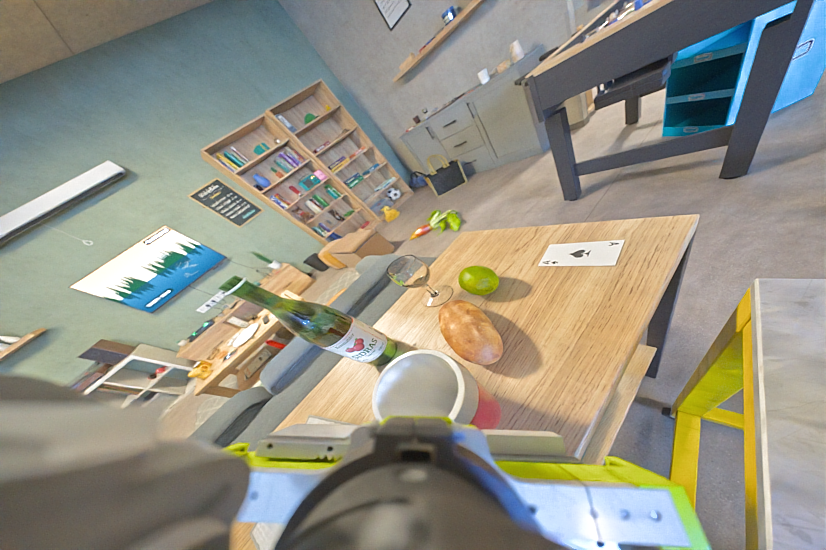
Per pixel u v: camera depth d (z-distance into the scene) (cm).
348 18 246.7
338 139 303.8
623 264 28.4
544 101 113.6
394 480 5.2
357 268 129.3
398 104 308.7
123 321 254.8
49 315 224.7
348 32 258.8
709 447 60.6
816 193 88.7
